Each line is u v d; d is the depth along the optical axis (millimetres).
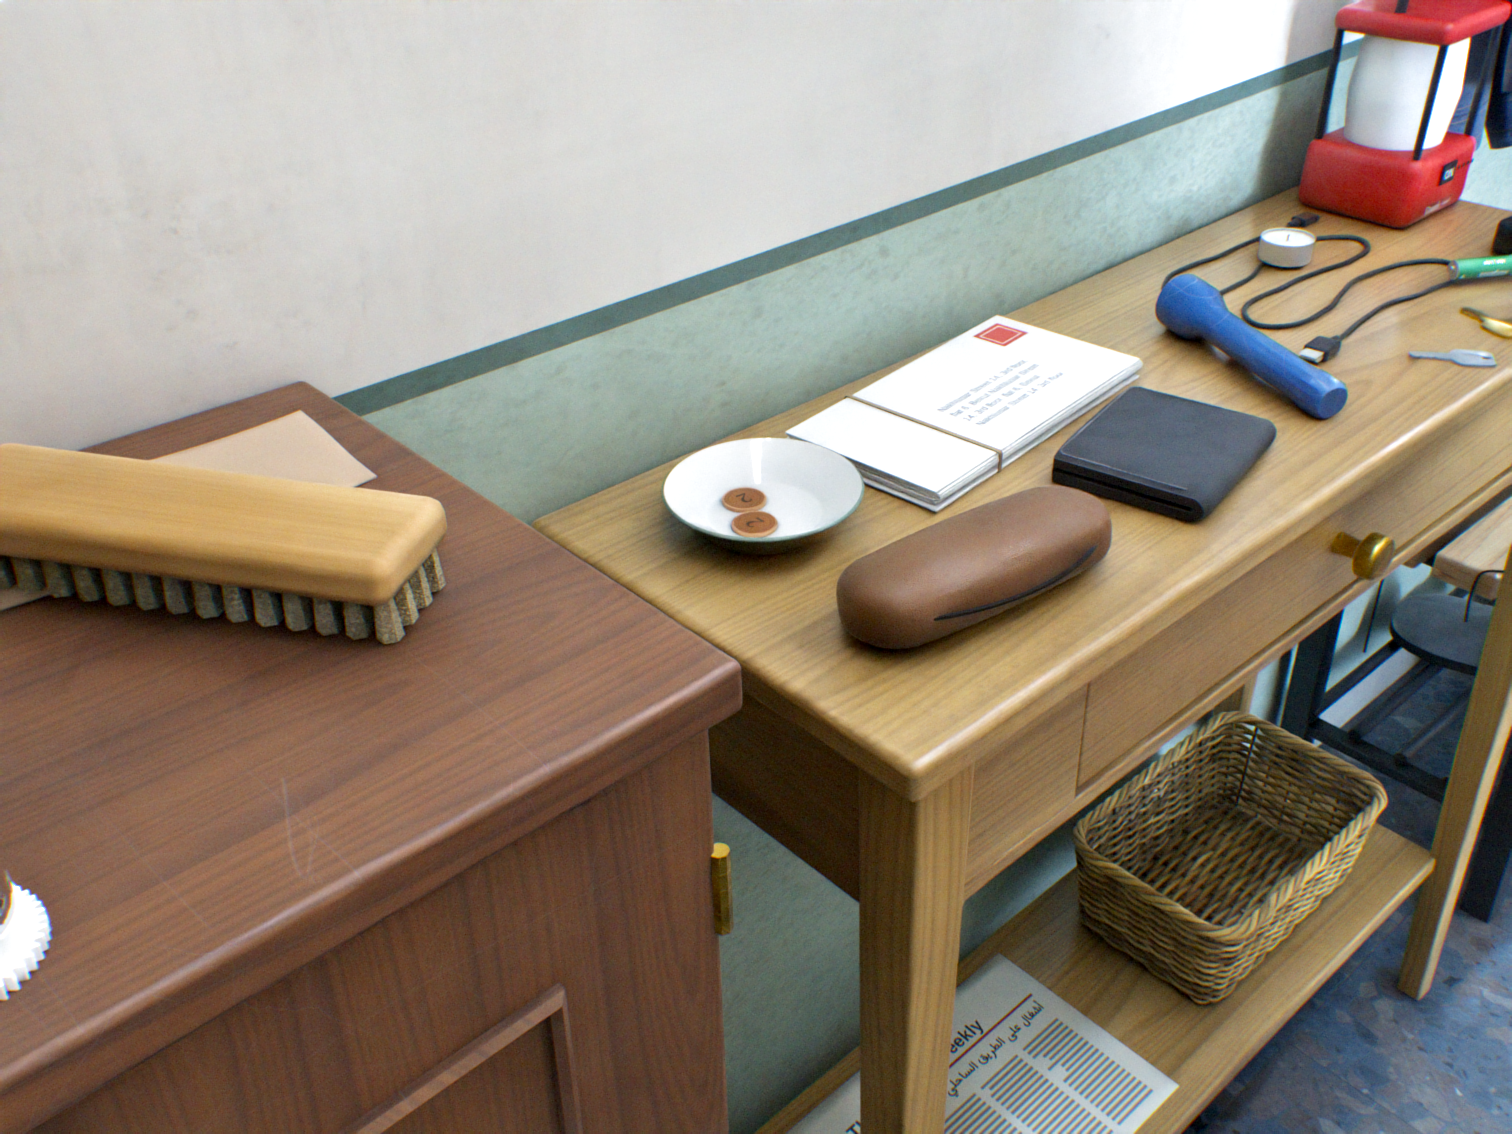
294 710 466
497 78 683
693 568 753
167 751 450
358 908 409
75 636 501
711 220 808
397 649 493
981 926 1403
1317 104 1227
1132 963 1318
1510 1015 1511
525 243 728
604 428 812
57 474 518
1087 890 1313
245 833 420
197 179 607
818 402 912
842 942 1227
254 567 479
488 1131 501
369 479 589
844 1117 1186
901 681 671
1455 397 910
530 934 476
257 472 593
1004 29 917
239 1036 407
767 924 1134
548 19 690
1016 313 1027
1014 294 1035
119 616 511
